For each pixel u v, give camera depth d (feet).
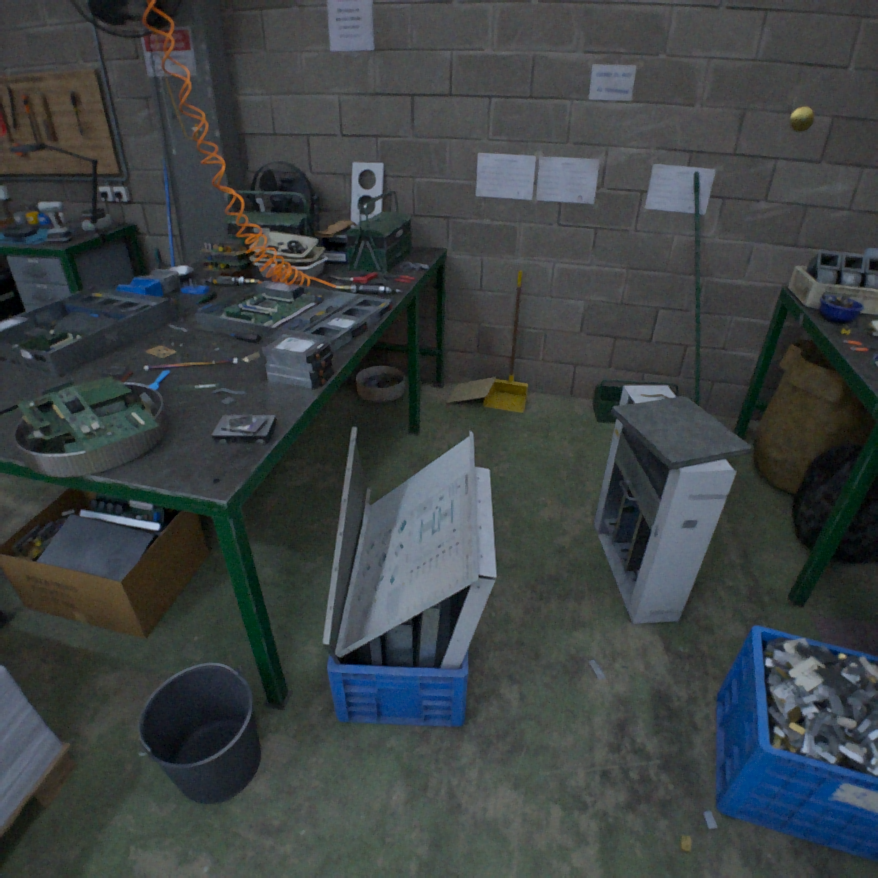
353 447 5.843
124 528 6.480
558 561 7.528
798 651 4.791
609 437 10.110
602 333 10.505
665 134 8.529
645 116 8.463
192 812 4.818
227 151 9.832
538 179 9.320
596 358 10.798
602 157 8.915
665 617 6.585
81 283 10.348
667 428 5.840
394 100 9.168
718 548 7.745
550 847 4.645
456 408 10.906
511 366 11.036
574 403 11.132
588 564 7.485
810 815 4.466
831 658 4.631
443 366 11.507
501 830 4.762
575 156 9.002
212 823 4.749
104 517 6.716
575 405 11.066
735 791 4.587
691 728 5.549
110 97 10.153
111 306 7.056
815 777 4.207
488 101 8.865
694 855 4.567
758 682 4.704
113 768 5.108
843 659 4.632
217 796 4.814
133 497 4.395
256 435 4.773
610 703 5.794
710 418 6.024
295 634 6.486
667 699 5.826
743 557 7.596
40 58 10.049
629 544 7.347
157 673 5.995
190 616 6.660
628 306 10.129
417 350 9.232
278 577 7.221
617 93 8.374
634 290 9.938
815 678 4.461
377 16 8.545
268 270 8.572
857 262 7.723
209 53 8.895
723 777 5.076
